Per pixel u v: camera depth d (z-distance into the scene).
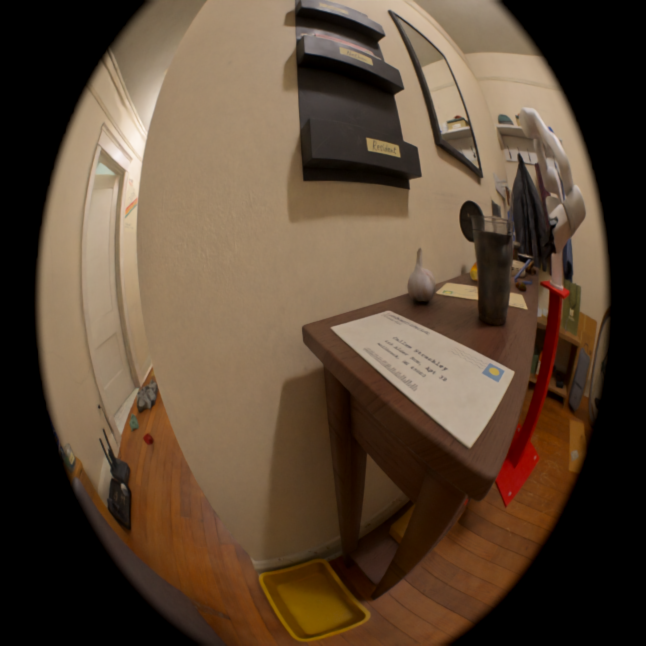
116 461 0.418
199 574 0.247
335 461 0.357
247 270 0.335
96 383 0.533
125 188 1.220
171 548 0.277
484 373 0.144
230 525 0.362
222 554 0.449
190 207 0.276
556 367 0.564
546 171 0.196
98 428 0.356
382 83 0.371
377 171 0.403
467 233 0.273
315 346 0.288
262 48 0.263
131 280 1.681
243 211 0.319
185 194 0.268
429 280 0.338
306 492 0.447
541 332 0.888
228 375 0.339
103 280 1.001
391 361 0.206
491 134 0.875
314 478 0.450
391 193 0.442
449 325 0.258
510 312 0.240
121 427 0.842
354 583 0.388
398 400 0.156
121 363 1.288
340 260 0.406
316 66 0.315
